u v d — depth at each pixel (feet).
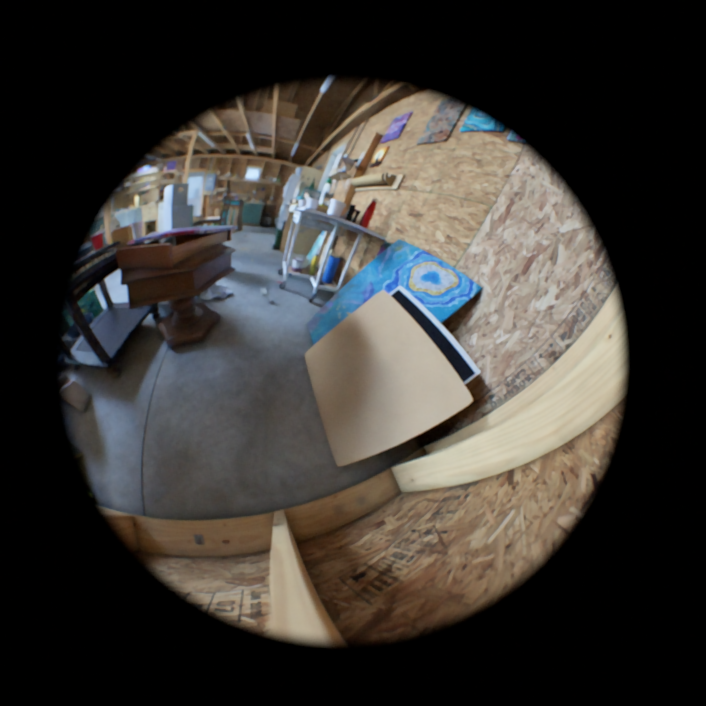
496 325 1.541
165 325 2.013
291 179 7.214
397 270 2.601
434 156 1.353
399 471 1.968
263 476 1.596
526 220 0.741
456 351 1.631
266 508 1.335
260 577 0.445
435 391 1.649
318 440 2.214
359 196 3.790
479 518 0.521
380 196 3.011
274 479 1.625
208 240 1.661
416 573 0.345
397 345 2.116
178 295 1.399
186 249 1.275
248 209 11.256
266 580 0.420
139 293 0.972
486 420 1.632
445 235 1.928
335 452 2.121
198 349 2.308
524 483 0.481
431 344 1.837
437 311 1.986
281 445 1.966
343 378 2.468
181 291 1.426
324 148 6.673
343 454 2.042
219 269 1.958
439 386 1.638
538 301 0.973
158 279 1.083
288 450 1.957
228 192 9.651
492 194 0.961
